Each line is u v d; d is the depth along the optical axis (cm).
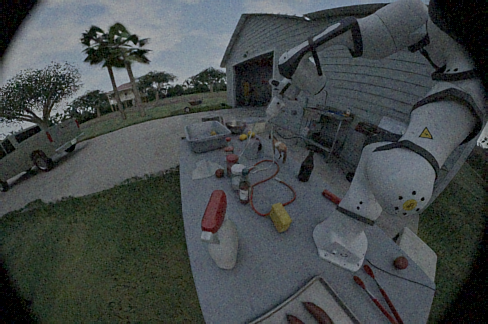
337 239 27.9
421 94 63.7
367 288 18.9
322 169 192.7
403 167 10.8
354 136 183.5
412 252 35.9
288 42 238.7
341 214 27.4
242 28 380.1
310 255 32.7
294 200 53.4
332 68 176.8
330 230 30.8
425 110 8.3
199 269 30.9
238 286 27.1
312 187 59.5
